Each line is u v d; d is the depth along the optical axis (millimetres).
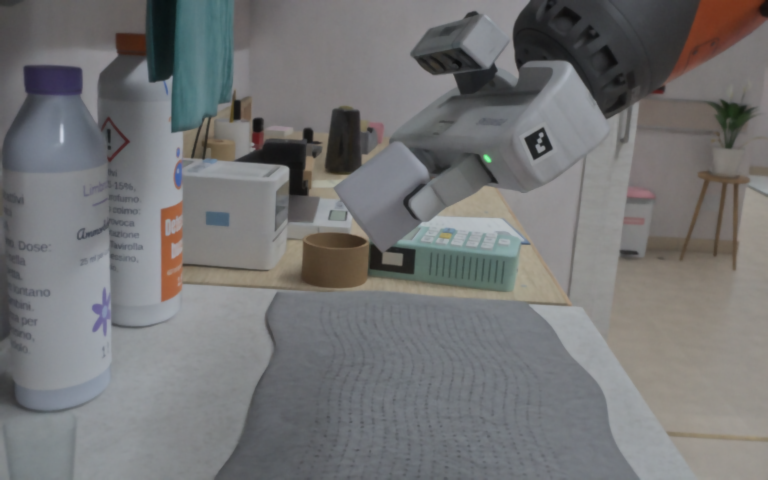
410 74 2374
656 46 545
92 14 1093
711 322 3761
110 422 663
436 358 820
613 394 773
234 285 1018
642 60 545
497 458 638
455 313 948
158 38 639
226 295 974
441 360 816
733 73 4750
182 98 595
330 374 767
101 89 810
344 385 747
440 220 1393
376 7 2329
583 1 541
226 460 618
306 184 1506
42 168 622
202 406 699
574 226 2484
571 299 2528
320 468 607
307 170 1582
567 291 2534
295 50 2357
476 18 513
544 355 842
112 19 1174
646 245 4770
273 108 2396
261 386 731
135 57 822
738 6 552
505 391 756
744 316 3872
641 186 4909
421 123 616
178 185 866
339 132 1738
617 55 539
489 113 529
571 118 480
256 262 1069
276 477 590
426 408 713
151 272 849
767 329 3716
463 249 1055
